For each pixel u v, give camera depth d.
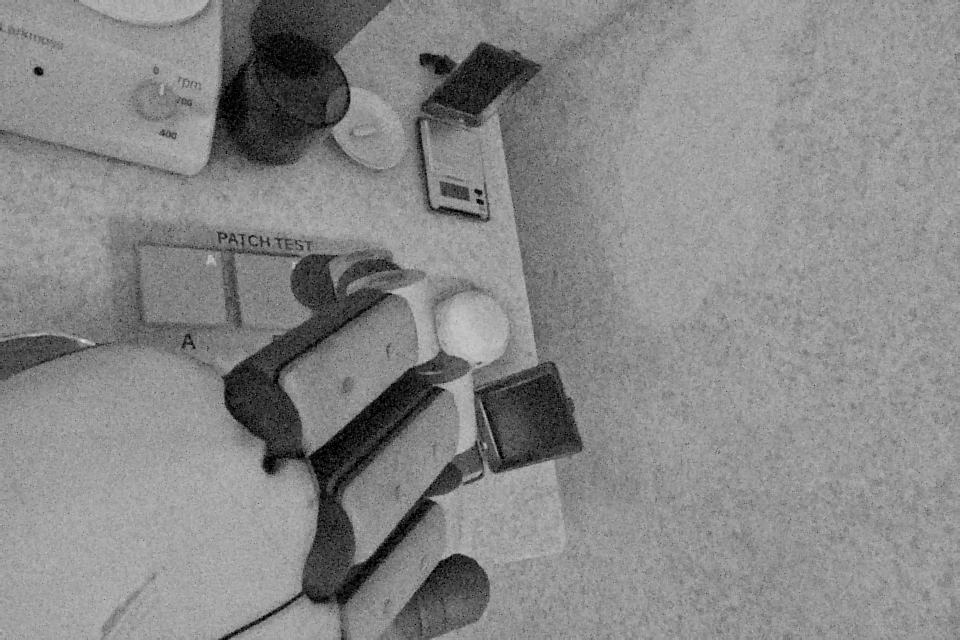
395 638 0.128
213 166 0.598
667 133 0.897
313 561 0.092
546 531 0.702
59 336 0.406
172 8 0.541
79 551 0.072
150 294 0.522
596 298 0.963
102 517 0.073
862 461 0.704
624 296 0.929
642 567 0.881
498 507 0.675
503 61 0.714
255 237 0.590
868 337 0.708
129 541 0.075
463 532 0.644
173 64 0.538
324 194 0.657
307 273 0.149
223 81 0.627
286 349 0.097
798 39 0.781
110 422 0.077
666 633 0.850
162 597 0.078
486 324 0.665
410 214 0.712
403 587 0.117
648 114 0.921
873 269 0.709
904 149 0.695
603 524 0.929
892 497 0.682
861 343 0.712
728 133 0.835
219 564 0.082
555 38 0.991
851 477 0.711
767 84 0.804
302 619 0.091
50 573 0.071
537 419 0.637
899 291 0.690
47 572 0.071
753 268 0.801
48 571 0.071
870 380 0.704
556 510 0.717
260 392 0.088
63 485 0.073
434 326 0.123
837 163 0.741
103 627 0.075
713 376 0.828
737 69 0.832
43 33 0.489
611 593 0.912
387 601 0.113
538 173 1.059
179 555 0.078
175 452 0.078
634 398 0.907
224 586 0.083
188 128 0.550
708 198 0.849
